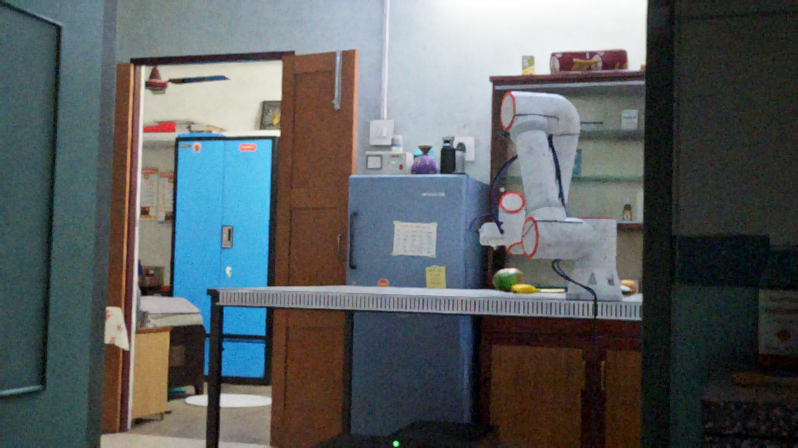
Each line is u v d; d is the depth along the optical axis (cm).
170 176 896.5
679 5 139.5
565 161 305.1
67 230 159.4
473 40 500.2
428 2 508.7
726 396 94.7
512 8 495.0
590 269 278.5
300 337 510.6
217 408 307.2
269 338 787.2
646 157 140.4
